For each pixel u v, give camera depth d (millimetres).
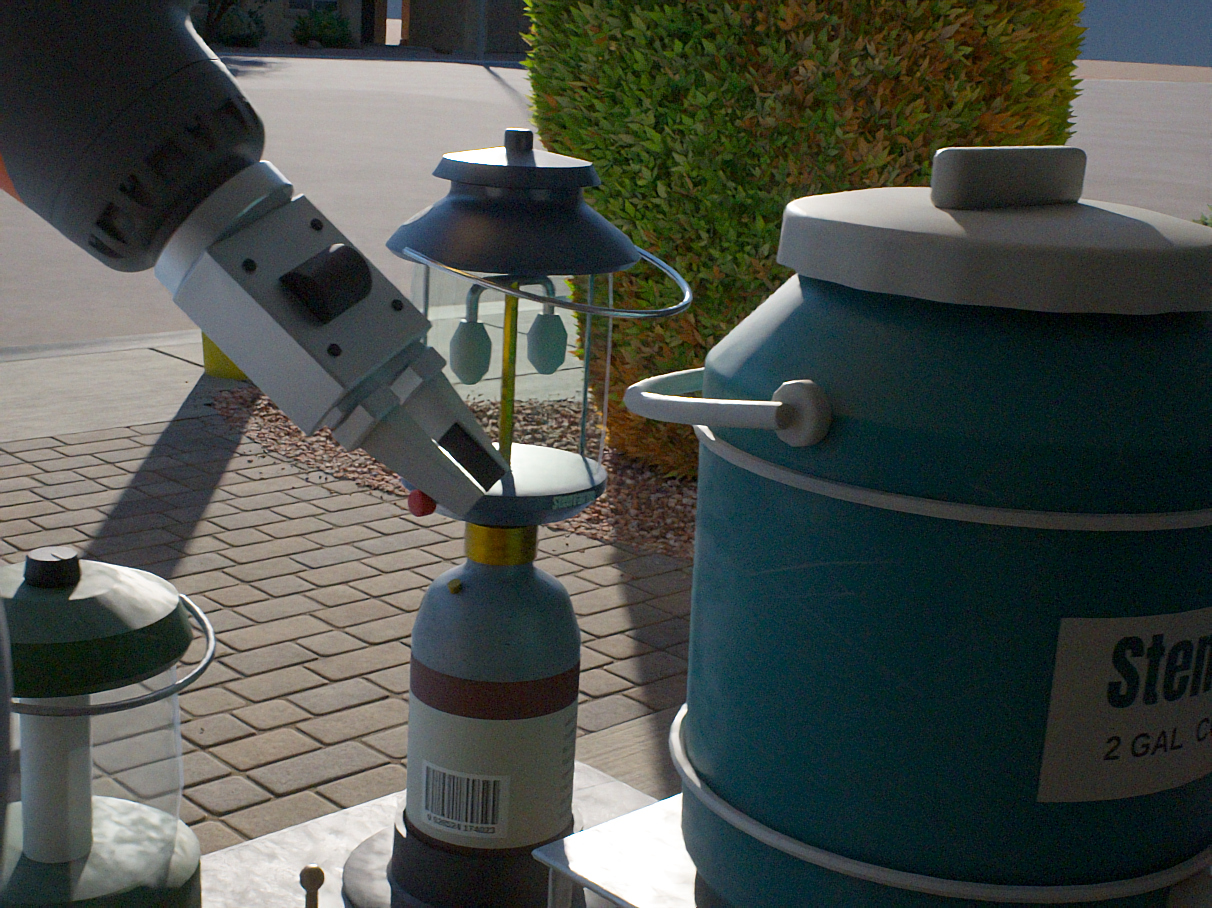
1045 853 634
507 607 959
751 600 665
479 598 962
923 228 627
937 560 611
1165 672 627
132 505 4341
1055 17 4640
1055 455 595
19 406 5281
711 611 695
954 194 655
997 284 612
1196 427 612
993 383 608
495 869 976
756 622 663
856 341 637
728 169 4427
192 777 2859
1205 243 636
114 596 780
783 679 656
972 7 4292
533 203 908
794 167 4301
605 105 4444
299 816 2747
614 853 755
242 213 742
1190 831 663
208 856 1048
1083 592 608
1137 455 598
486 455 779
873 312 641
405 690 3275
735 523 670
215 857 1046
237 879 1022
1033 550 604
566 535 4288
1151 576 613
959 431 601
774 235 4407
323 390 740
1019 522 598
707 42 4276
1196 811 663
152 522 4212
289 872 1034
